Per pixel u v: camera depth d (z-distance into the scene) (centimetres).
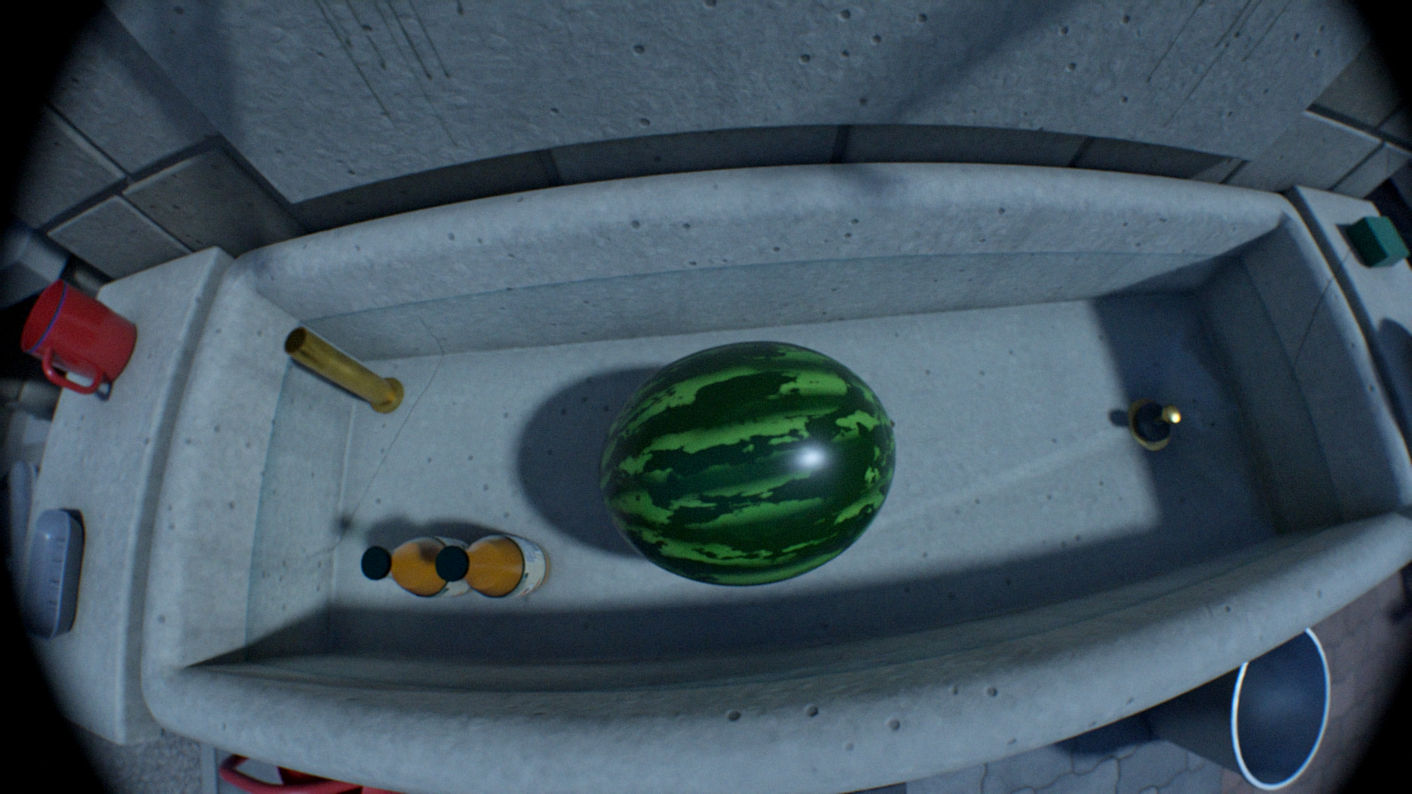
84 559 25.2
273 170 30.5
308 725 23.3
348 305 43.3
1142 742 68.6
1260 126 31.5
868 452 36.2
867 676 30.1
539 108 31.2
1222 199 39.0
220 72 21.7
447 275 41.5
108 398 31.3
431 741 23.6
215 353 34.3
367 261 38.3
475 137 32.6
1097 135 35.4
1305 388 38.7
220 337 34.9
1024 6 25.1
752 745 23.8
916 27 27.3
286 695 25.0
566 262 42.2
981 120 34.7
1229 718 48.0
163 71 19.8
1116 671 24.0
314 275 38.3
